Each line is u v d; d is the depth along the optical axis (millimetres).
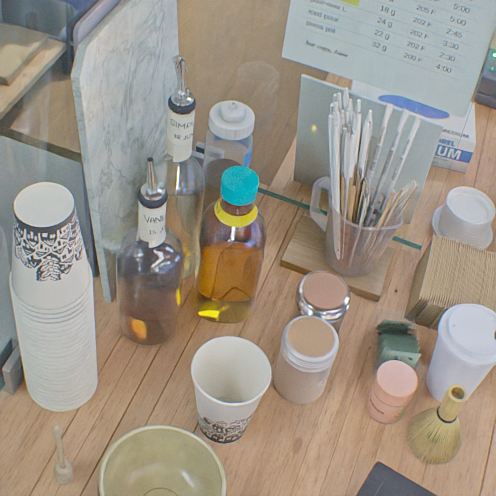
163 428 890
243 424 942
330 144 1019
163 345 1057
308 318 994
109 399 994
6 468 913
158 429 891
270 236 1207
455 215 1300
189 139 979
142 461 915
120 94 953
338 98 1018
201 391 888
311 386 993
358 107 1010
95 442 952
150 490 905
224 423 924
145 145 1067
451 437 1009
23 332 877
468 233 1306
